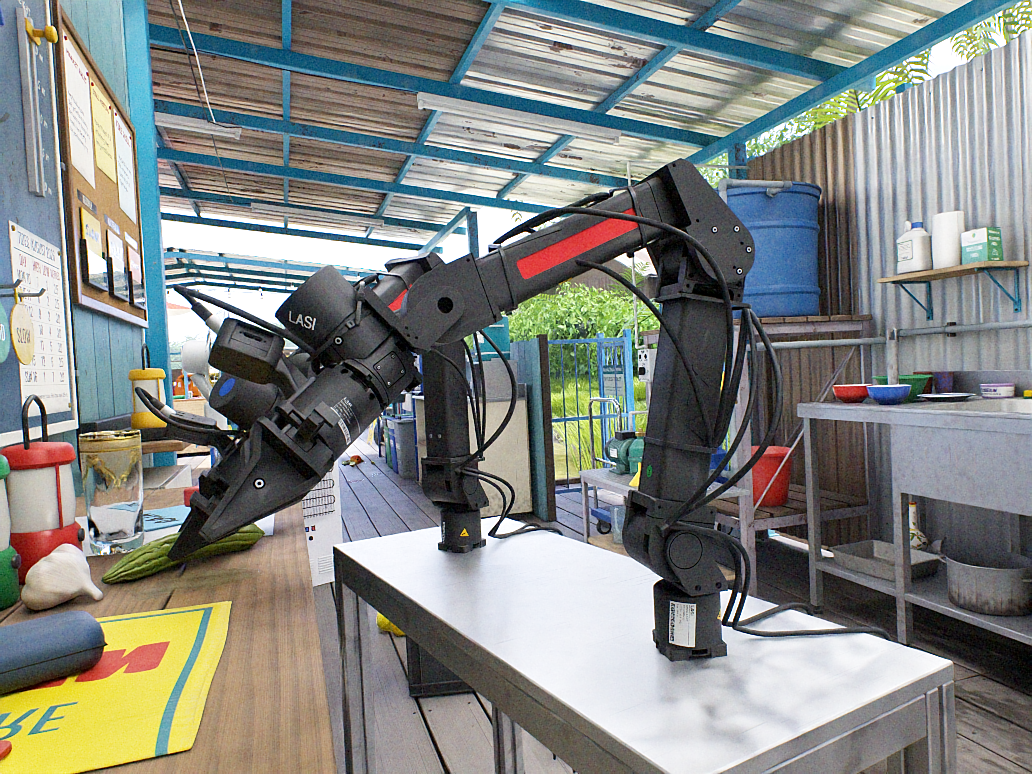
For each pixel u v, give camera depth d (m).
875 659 0.616
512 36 3.503
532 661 0.649
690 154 5.011
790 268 3.221
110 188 1.773
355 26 3.508
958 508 2.944
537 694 0.602
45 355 1.197
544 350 4.794
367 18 3.460
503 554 1.025
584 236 0.603
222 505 0.484
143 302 2.065
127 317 1.849
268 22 3.526
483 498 1.056
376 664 2.611
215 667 0.515
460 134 4.895
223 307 0.518
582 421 10.877
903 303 3.140
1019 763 1.796
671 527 0.613
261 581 0.734
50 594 0.665
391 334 0.576
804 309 3.263
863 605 2.956
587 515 3.753
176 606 0.666
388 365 0.564
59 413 1.257
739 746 0.490
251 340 0.526
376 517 5.276
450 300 0.582
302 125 4.731
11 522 0.771
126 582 0.756
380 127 4.866
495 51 3.672
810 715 0.527
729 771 0.468
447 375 1.022
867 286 3.340
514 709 0.644
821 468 3.697
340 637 1.127
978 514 2.865
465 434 1.049
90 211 1.568
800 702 0.547
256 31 3.658
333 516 3.682
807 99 3.595
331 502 3.659
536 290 0.594
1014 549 2.642
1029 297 2.605
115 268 1.744
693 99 4.101
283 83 4.108
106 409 1.657
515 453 4.870
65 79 1.414
